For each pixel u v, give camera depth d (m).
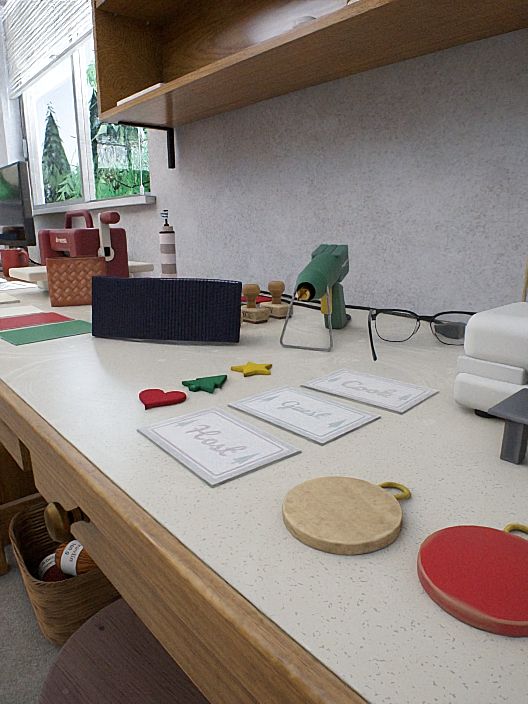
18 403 0.414
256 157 1.028
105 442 0.338
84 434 0.351
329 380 0.463
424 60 0.712
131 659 0.515
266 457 0.310
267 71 0.776
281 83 0.844
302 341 0.627
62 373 0.501
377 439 0.338
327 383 0.454
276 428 0.359
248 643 0.177
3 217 1.896
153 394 0.420
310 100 0.890
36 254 2.304
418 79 0.725
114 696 0.471
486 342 0.359
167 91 0.887
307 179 0.932
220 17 0.991
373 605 0.189
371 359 0.539
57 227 2.019
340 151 0.861
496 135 0.656
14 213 1.786
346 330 0.689
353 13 0.565
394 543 0.226
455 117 0.694
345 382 0.456
